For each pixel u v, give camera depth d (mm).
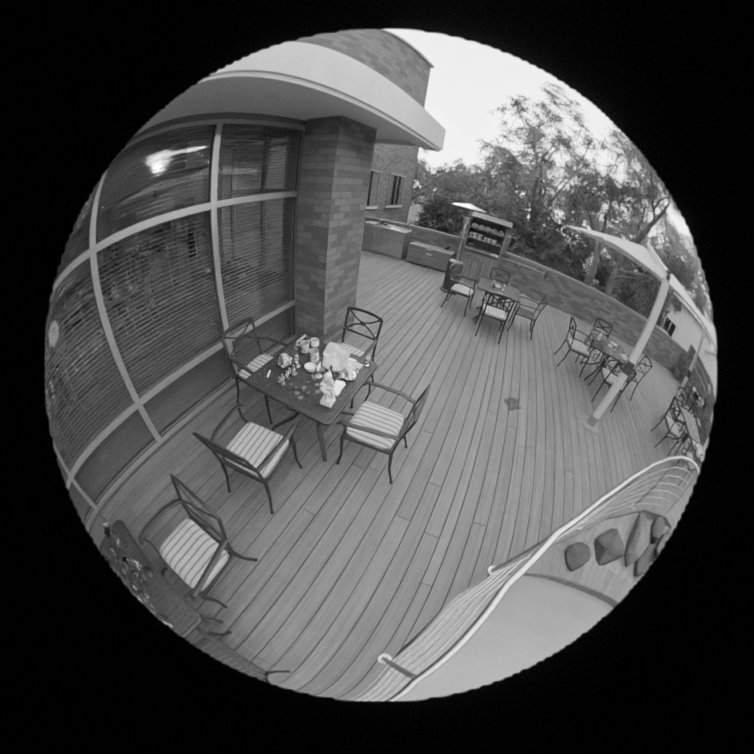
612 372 3443
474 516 2238
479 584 1615
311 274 3263
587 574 1615
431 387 3625
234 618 1193
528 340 5170
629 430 3328
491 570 1781
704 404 2945
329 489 2316
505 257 7256
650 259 2345
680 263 4949
